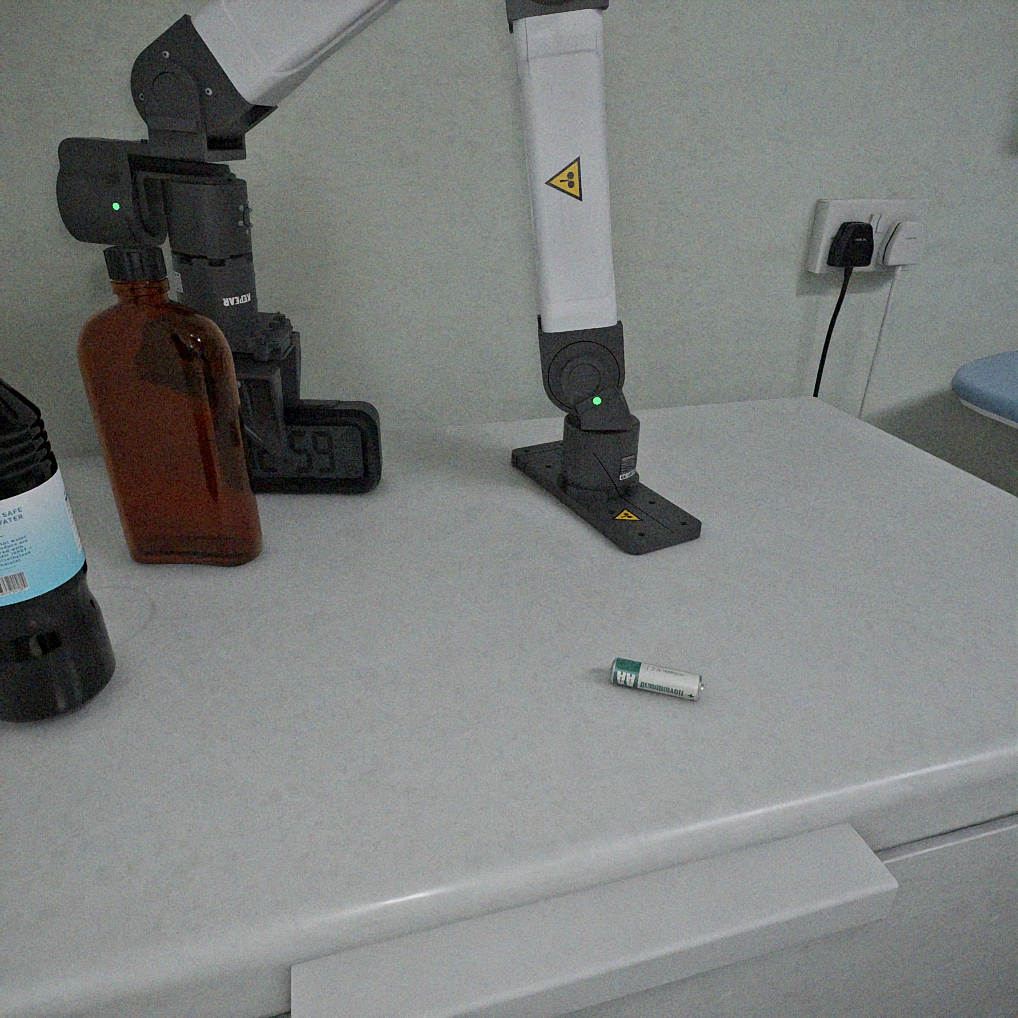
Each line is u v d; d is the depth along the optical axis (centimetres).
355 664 42.3
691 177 83.7
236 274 53.3
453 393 87.5
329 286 78.3
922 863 39.7
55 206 68.5
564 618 46.6
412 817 32.9
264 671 41.6
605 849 31.8
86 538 54.9
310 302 78.5
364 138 72.9
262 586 49.4
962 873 41.5
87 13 62.9
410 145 74.3
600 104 47.3
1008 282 102.6
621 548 54.4
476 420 89.9
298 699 39.6
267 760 35.7
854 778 35.4
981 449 115.9
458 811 33.2
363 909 29.2
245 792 34.0
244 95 46.6
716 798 34.0
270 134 70.6
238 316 54.7
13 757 35.7
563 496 60.8
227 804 33.3
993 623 46.8
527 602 48.2
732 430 77.2
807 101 83.4
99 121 66.5
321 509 59.6
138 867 30.4
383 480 64.8
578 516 59.2
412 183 76.0
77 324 73.4
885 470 68.4
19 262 69.7
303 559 52.6
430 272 80.5
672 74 78.1
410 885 30.0
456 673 41.7
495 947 29.4
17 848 31.1
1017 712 39.5
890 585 50.6
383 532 56.3
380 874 30.3
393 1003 27.4
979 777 36.7
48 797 33.5
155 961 27.3
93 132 66.7
